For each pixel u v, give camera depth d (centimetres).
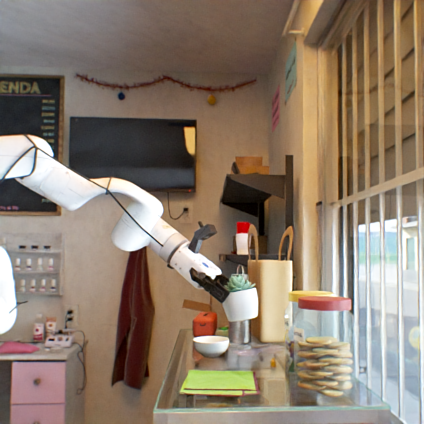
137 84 274.1
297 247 189.5
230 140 279.8
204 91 280.2
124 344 269.5
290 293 108.6
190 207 273.0
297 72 192.8
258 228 278.3
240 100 281.4
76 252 270.7
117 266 271.9
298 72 190.7
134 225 104.2
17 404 225.9
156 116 277.6
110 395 268.1
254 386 97.1
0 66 273.0
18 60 265.5
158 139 267.8
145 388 269.5
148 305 265.3
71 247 270.7
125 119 267.1
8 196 269.0
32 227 269.8
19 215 269.6
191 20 218.7
